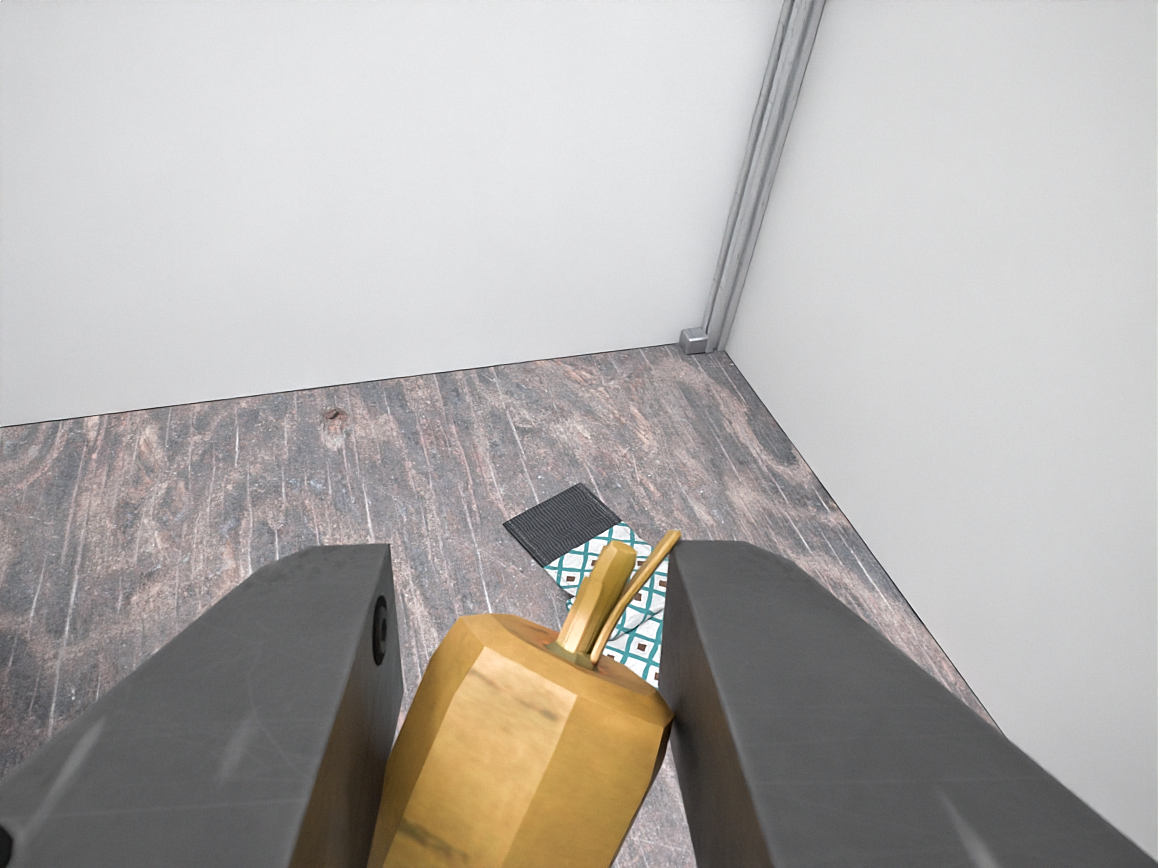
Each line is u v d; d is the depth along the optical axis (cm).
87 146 43.8
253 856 5.7
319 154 48.3
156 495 51.5
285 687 7.4
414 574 49.0
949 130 42.0
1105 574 37.1
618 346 68.1
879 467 51.9
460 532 51.8
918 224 45.2
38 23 39.2
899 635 49.3
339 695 7.3
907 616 50.5
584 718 8.2
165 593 46.2
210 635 8.1
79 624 44.1
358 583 9.0
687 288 65.9
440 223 54.3
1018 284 39.3
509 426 59.9
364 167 49.8
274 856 5.7
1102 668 38.1
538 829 8.1
